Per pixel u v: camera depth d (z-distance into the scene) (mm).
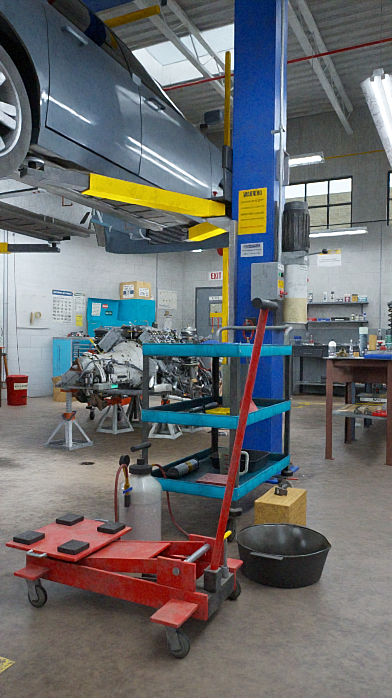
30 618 1747
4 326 8547
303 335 10376
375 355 4095
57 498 3102
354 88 9240
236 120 3718
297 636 1657
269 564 1977
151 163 3720
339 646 1604
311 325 10307
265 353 2728
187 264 11456
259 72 3643
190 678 1442
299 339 9722
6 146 2567
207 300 11257
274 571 1975
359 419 6606
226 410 2753
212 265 11202
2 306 8516
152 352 2581
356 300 9781
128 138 3447
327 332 10175
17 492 3217
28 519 2727
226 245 5855
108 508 2924
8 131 2606
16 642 1606
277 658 1539
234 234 3669
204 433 5435
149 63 8741
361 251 9895
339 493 3273
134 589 1704
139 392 5047
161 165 3838
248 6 3674
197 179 4356
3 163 2517
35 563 1882
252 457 3193
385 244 9712
